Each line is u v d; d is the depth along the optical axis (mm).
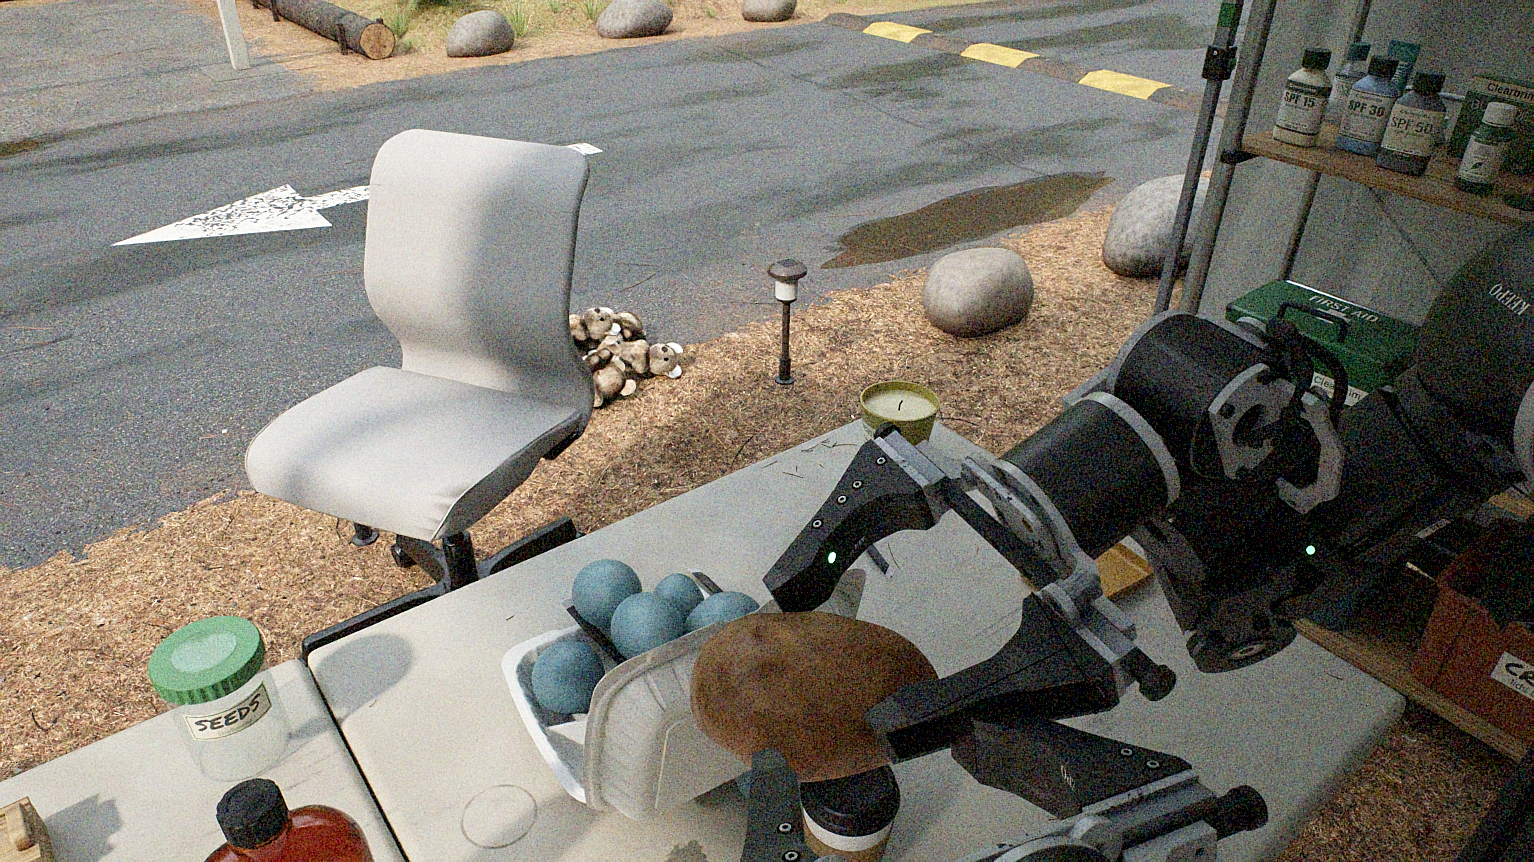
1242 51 2010
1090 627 346
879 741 353
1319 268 2044
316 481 1470
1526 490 466
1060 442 386
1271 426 384
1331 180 1951
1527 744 1564
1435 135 1439
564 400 1744
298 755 780
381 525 1442
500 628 908
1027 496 382
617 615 795
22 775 755
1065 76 6104
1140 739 805
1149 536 487
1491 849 431
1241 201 2130
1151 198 3405
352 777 765
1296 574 499
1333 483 417
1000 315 3009
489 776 767
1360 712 829
